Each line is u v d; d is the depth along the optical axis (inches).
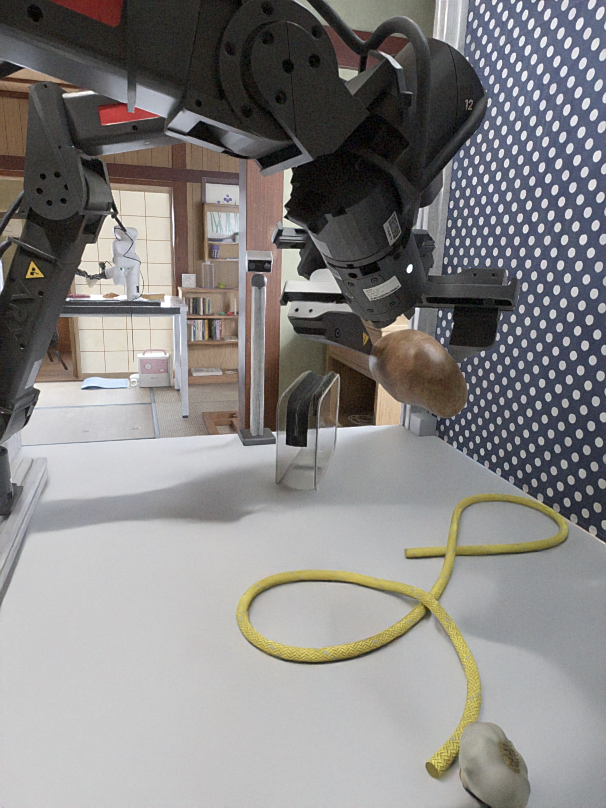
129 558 23.27
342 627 19.42
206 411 166.29
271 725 15.29
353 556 24.03
